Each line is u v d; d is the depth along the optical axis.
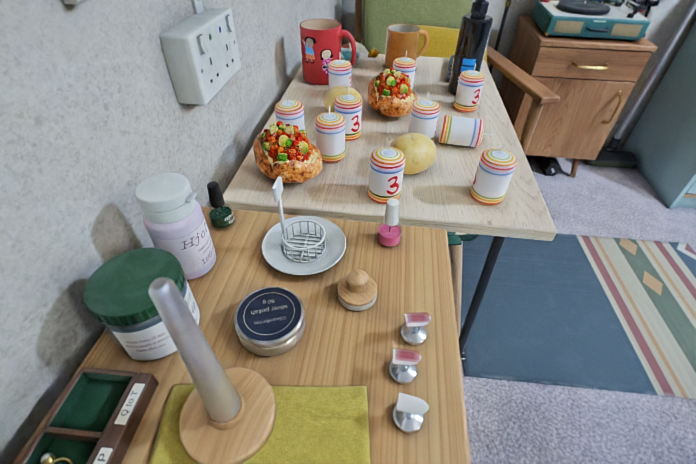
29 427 0.322
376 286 0.399
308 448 0.293
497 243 0.645
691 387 1.104
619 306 1.315
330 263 0.426
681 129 1.698
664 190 1.765
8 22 0.273
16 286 0.298
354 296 0.387
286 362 0.349
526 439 0.997
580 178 1.900
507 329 1.240
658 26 1.740
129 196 0.422
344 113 0.672
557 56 1.501
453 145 0.705
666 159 1.771
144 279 0.324
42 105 0.306
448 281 0.423
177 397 0.321
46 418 0.310
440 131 0.707
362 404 0.319
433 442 0.300
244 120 0.739
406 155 0.591
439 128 0.754
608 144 1.974
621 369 1.142
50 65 0.310
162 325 0.323
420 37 1.512
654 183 1.834
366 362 0.350
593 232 1.602
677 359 1.169
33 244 0.310
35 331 0.319
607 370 1.139
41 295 0.322
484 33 0.775
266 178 0.618
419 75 0.963
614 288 1.374
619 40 1.481
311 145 0.589
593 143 1.723
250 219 0.496
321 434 0.301
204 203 0.604
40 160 0.309
